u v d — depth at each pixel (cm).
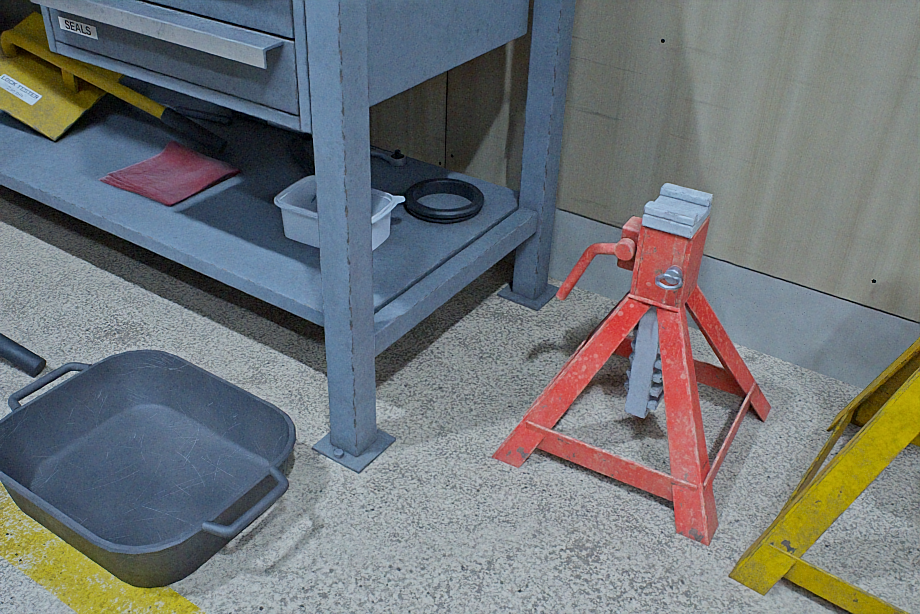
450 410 145.0
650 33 145.6
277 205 147.0
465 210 155.7
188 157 172.0
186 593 114.1
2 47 183.8
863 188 137.8
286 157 177.3
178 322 163.0
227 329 161.6
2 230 188.6
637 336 130.4
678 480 124.0
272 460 132.5
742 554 122.0
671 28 143.4
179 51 116.7
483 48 136.5
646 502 129.4
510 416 144.2
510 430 141.4
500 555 120.6
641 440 140.4
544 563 119.7
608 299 173.4
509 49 161.5
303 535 122.5
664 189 122.9
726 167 148.6
